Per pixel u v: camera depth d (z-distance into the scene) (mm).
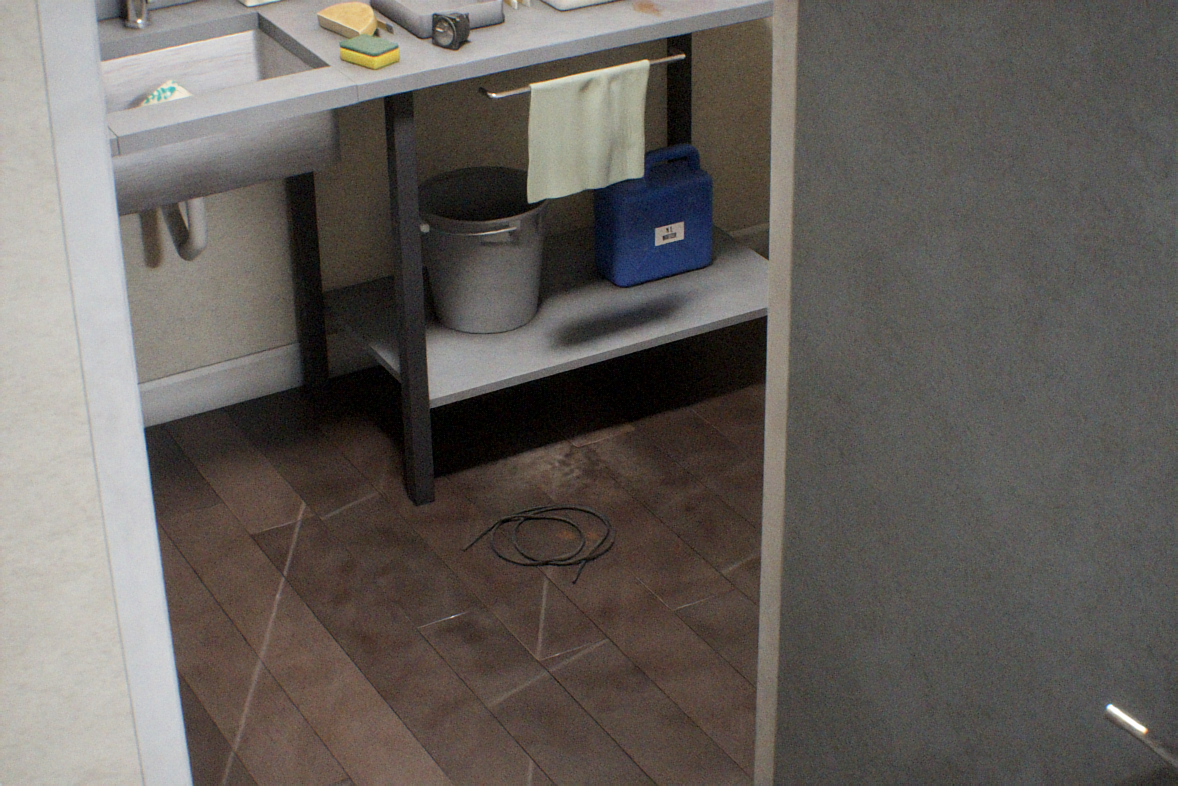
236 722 3760
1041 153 2033
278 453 4562
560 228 5000
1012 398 2168
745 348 4933
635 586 4111
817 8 2278
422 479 4351
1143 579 2061
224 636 3987
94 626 2185
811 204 2384
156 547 2200
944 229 2193
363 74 3930
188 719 3768
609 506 4361
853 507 2468
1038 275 2084
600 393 4763
